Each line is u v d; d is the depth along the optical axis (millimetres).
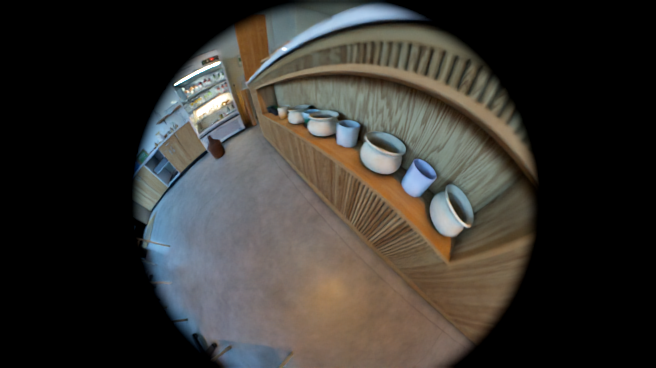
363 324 430
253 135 1565
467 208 226
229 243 645
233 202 844
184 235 565
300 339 354
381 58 102
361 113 422
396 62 94
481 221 177
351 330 409
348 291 558
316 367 224
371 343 341
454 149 221
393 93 263
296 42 124
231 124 1433
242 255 616
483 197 186
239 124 1574
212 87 762
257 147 1317
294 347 310
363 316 463
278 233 735
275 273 589
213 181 991
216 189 921
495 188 137
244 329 310
